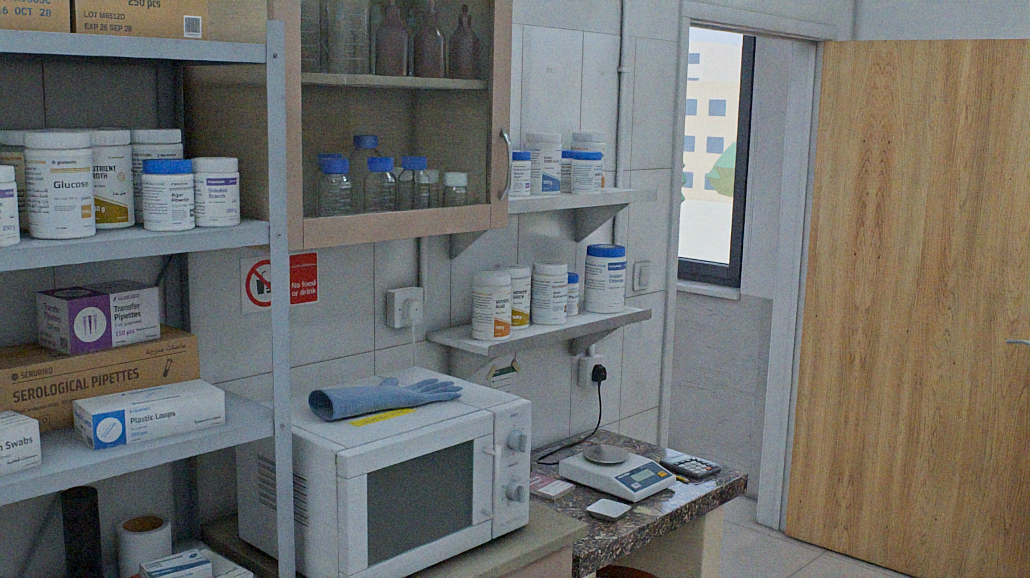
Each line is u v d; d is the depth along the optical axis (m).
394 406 1.939
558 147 2.549
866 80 3.711
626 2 2.855
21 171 1.499
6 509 1.774
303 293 2.192
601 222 2.790
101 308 1.678
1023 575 3.534
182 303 1.966
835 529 4.025
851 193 3.808
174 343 1.777
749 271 4.467
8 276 1.720
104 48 1.408
